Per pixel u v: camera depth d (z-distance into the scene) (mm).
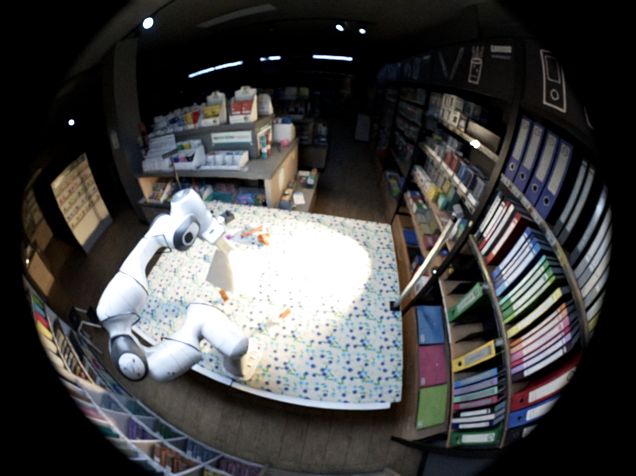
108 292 240
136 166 1752
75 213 1324
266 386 637
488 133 613
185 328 428
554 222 313
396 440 682
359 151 4712
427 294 1466
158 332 713
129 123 1365
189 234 473
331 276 1104
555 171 232
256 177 1456
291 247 1250
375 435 810
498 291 540
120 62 648
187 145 1465
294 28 2250
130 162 1620
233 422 846
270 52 4705
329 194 3106
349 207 2878
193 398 919
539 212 345
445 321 1254
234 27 1744
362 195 3145
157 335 698
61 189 884
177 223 447
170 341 363
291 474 459
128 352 202
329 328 875
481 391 366
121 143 1372
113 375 681
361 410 1010
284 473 460
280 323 880
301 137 3246
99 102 2046
